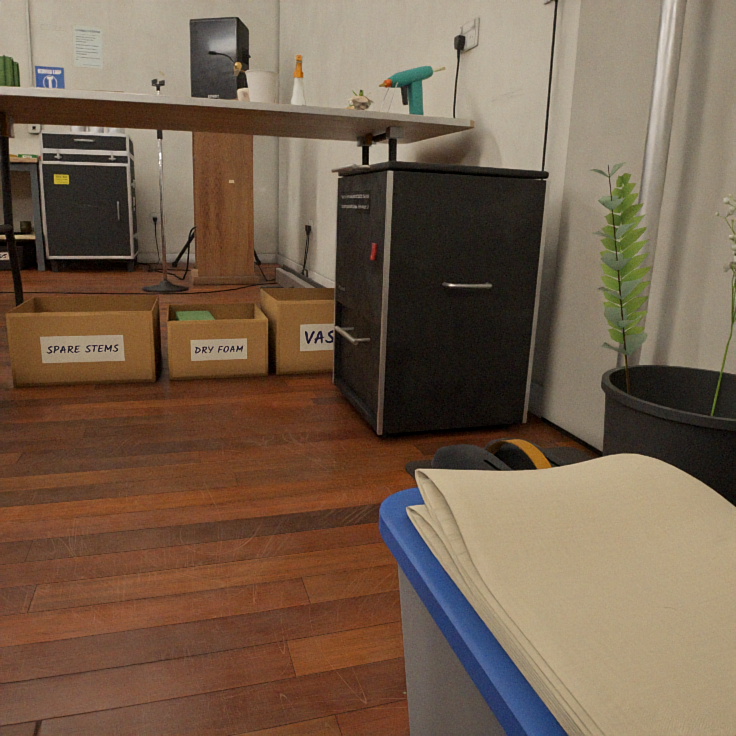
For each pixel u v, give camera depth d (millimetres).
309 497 1059
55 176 3928
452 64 1909
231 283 3770
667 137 952
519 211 1273
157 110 1573
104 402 1510
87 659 657
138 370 1678
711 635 326
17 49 4325
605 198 622
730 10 908
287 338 1792
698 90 979
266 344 1772
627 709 269
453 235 1243
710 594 363
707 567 387
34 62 4379
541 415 1475
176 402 1531
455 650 351
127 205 4105
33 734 556
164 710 595
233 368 1761
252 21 4749
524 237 1292
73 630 702
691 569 387
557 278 1388
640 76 1103
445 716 422
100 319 1617
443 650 409
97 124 1881
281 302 1759
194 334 1703
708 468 620
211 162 3565
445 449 1125
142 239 4924
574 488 449
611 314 659
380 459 1230
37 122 1845
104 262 4869
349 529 958
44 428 1323
